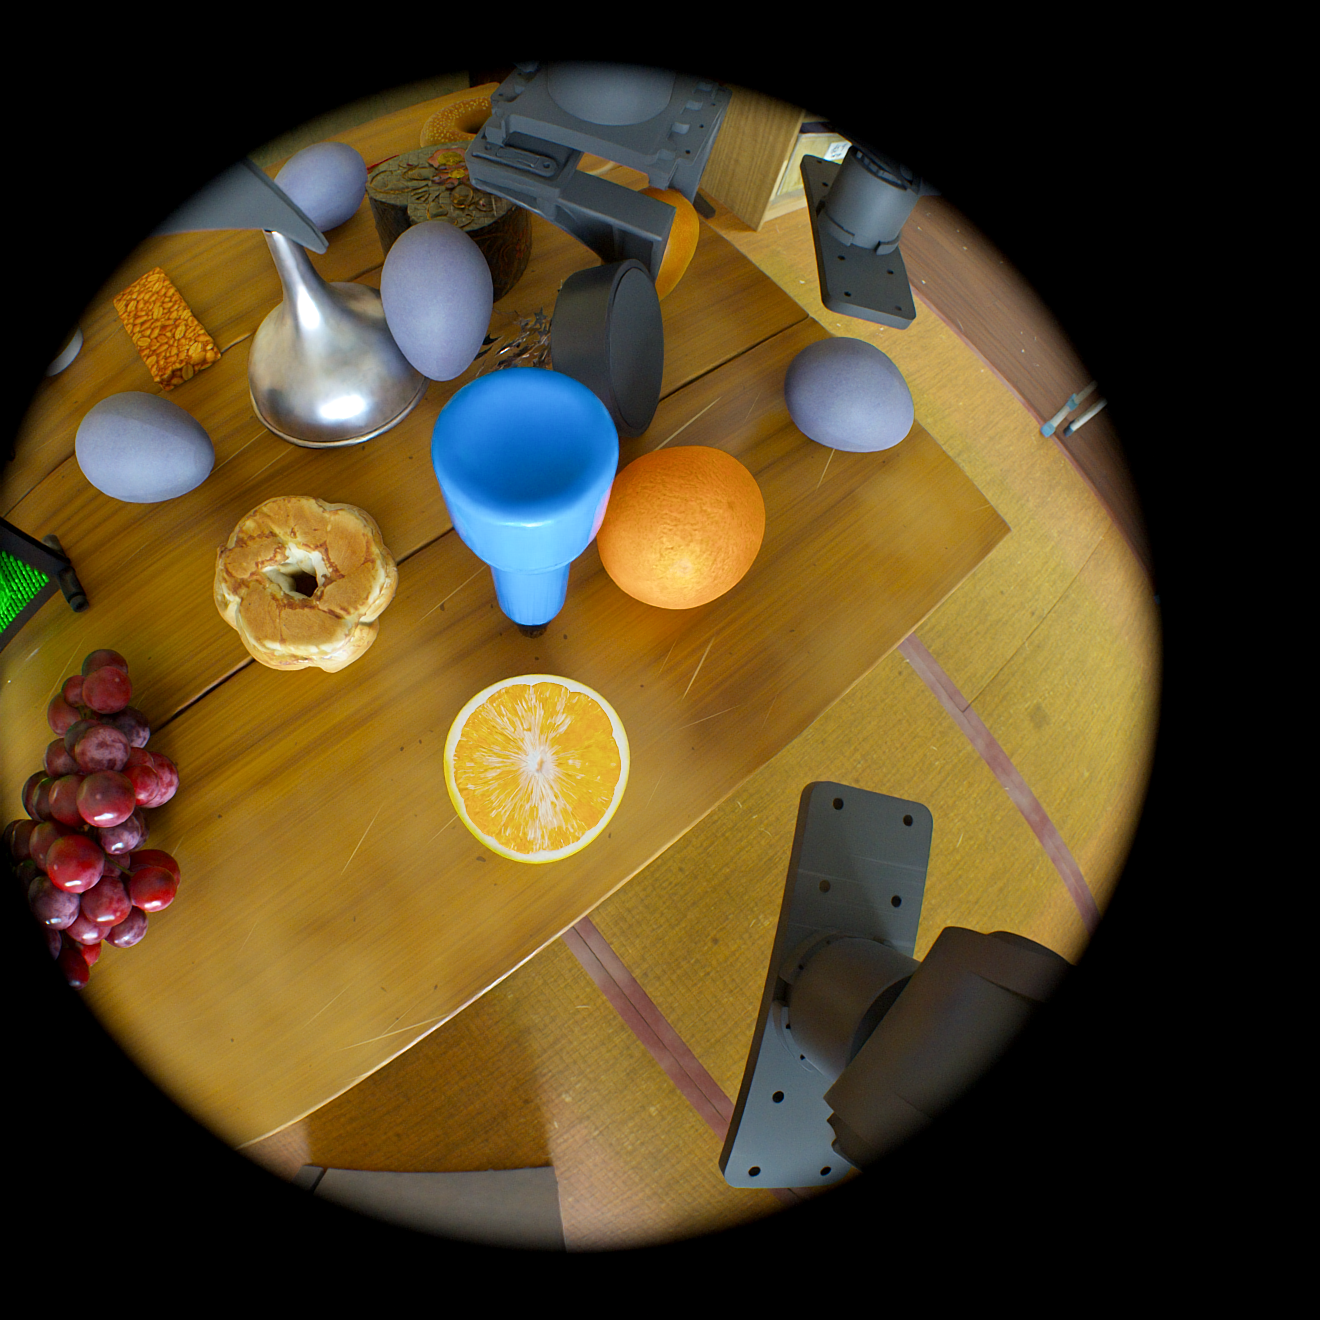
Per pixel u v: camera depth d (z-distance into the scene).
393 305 0.241
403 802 0.244
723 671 0.267
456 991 0.225
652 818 0.248
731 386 0.310
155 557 0.265
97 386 0.291
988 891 0.920
